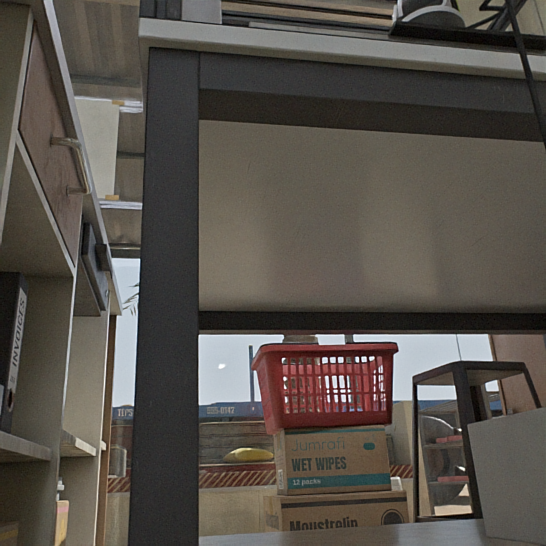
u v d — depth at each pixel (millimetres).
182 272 443
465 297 1310
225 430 4837
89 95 3717
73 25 3178
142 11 524
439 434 7186
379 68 561
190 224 461
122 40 3326
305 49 541
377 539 914
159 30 519
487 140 698
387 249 1014
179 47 528
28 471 862
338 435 1553
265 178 760
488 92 574
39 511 844
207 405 7394
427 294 1275
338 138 679
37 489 855
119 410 7175
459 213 889
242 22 1704
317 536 1016
